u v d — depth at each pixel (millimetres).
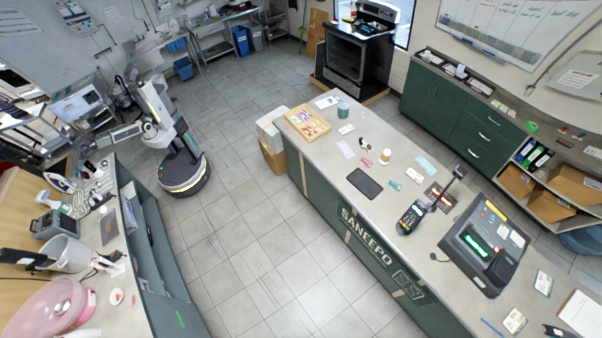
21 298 999
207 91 3803
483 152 2156
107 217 1410
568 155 1411
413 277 1232
